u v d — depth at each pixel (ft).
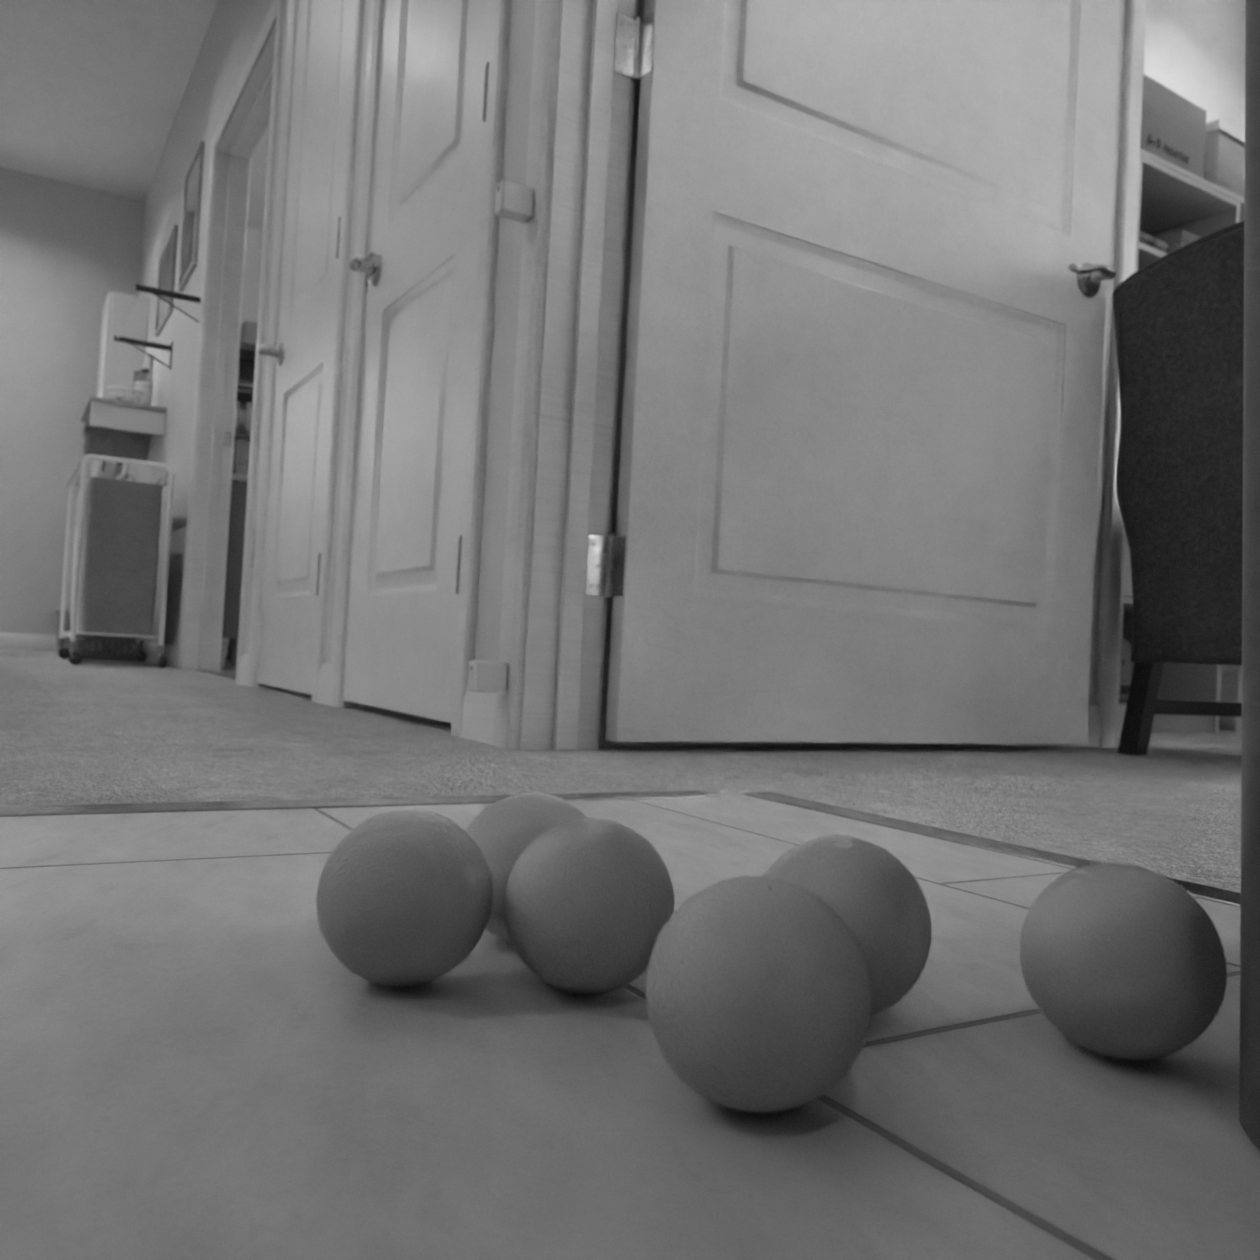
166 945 1.536
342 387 7.886
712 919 1.043
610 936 1.329
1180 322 6.504
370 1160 0.929
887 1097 1.126
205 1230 0.806
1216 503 6.467
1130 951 1.197
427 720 6.459
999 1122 1.078
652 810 3.172
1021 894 2.225
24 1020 1.215
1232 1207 0.927
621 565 5.067
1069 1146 1.031
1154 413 6.710
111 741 4.319
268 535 9.760
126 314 19.320
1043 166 6.563
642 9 5.518
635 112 5.502
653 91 5.091
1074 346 6.723
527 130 5.249
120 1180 0.872
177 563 14.567
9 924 1.601
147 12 14.688
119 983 1.359
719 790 3.758
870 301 5.833
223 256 13.728
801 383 5.587
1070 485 6.715
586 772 4.109
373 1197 0.867
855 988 1.027
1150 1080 1.215
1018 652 6.476
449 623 5.770
